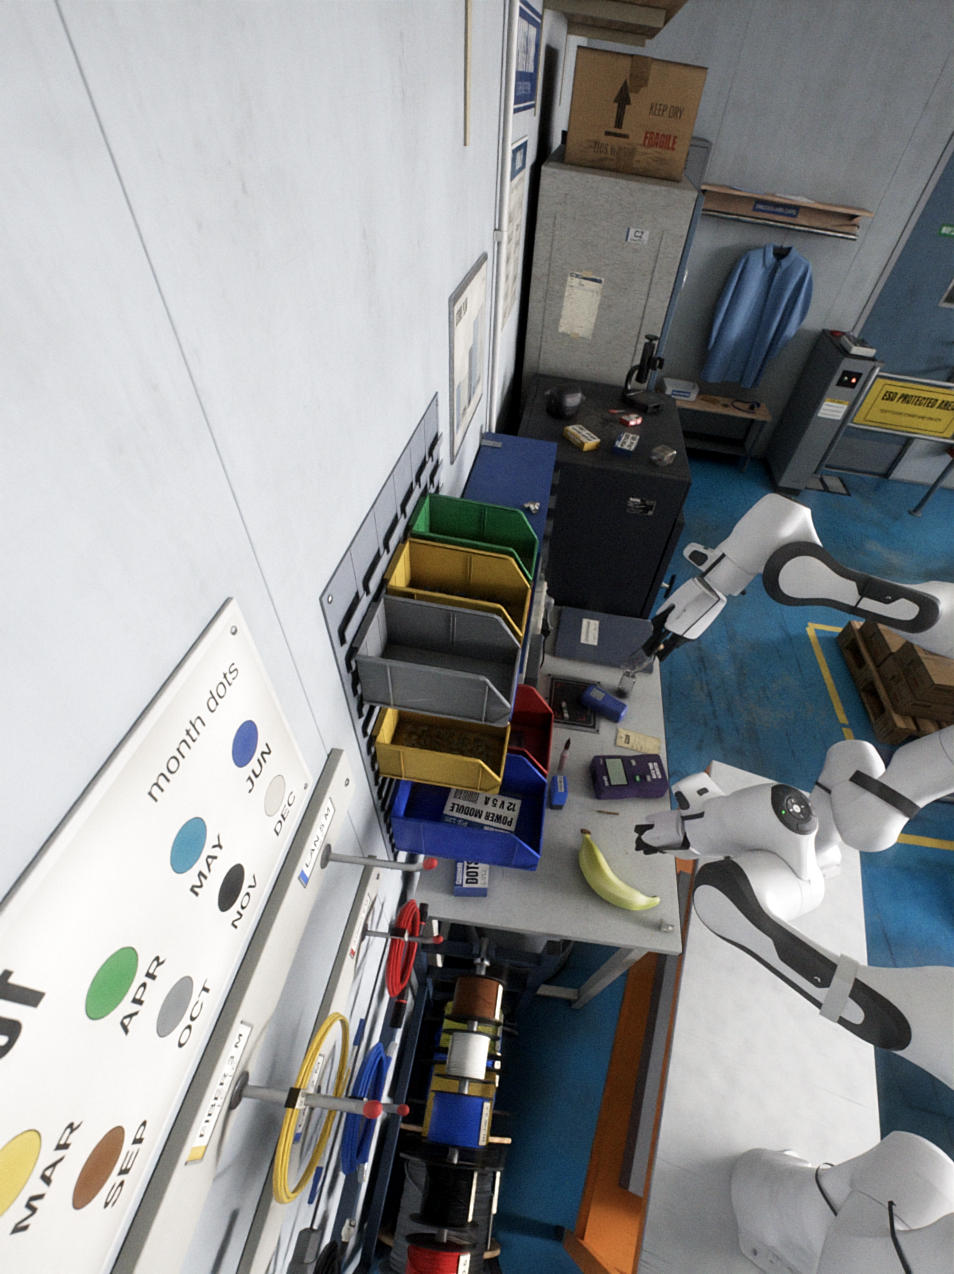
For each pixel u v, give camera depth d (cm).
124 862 24.1
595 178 131.4
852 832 100.7
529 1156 148.0
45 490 18.1
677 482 130.2
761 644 300.3
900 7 274.3
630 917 104.2
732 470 438.9
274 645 36.2
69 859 20.9
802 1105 100.8
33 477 17.6
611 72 127.1
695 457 447.1
